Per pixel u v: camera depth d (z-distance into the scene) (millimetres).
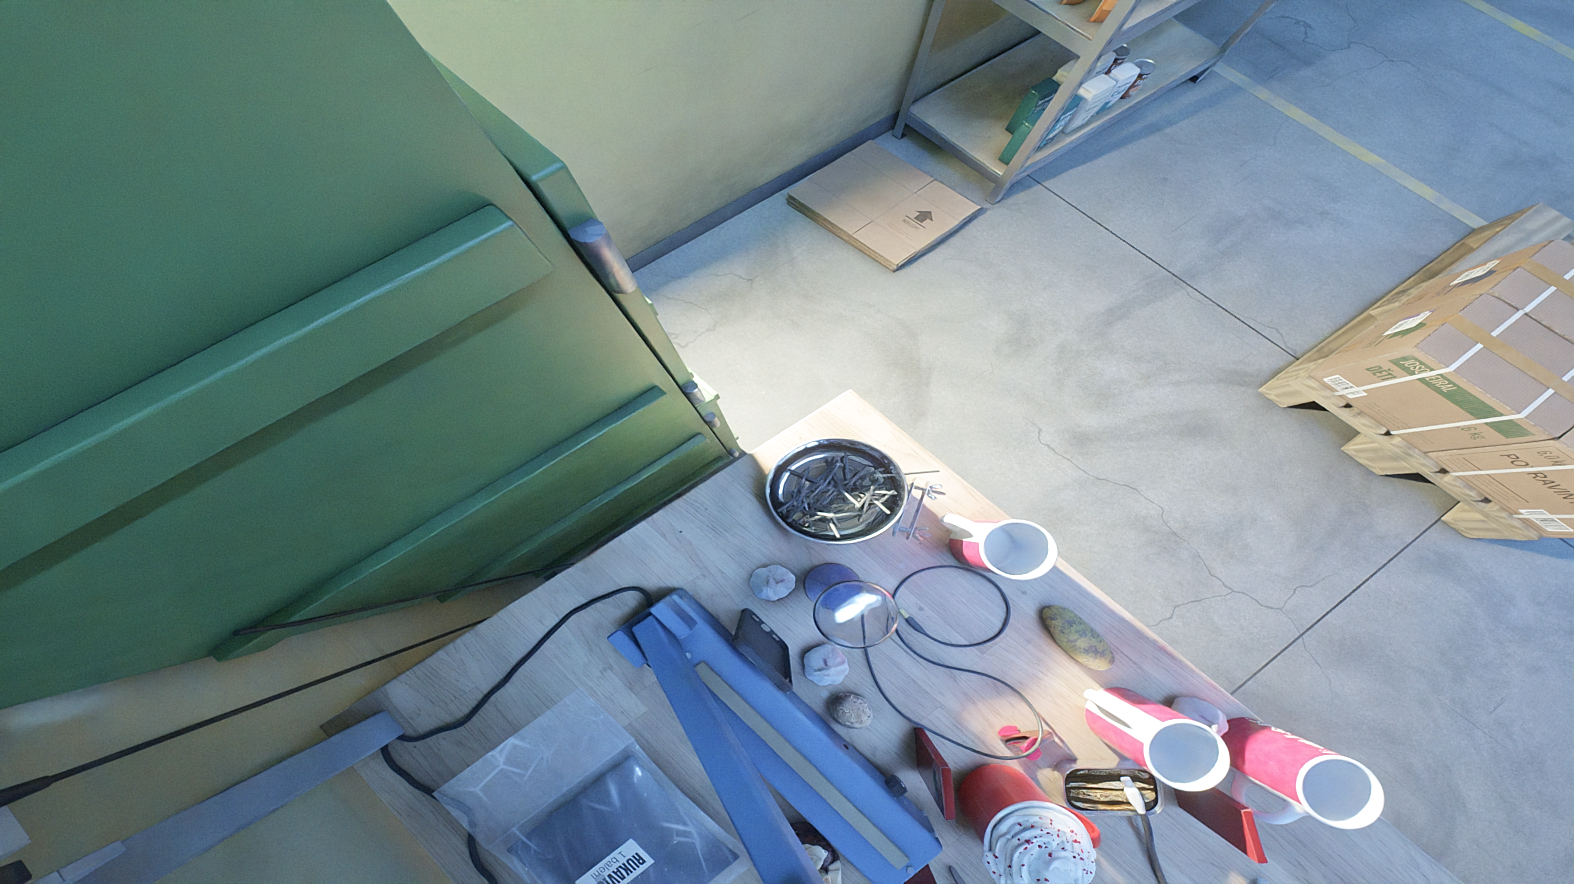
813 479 611
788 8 1131
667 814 516
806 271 1679
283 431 301
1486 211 1764
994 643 591
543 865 504
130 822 416
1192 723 486
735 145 1423
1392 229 1742
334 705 630
